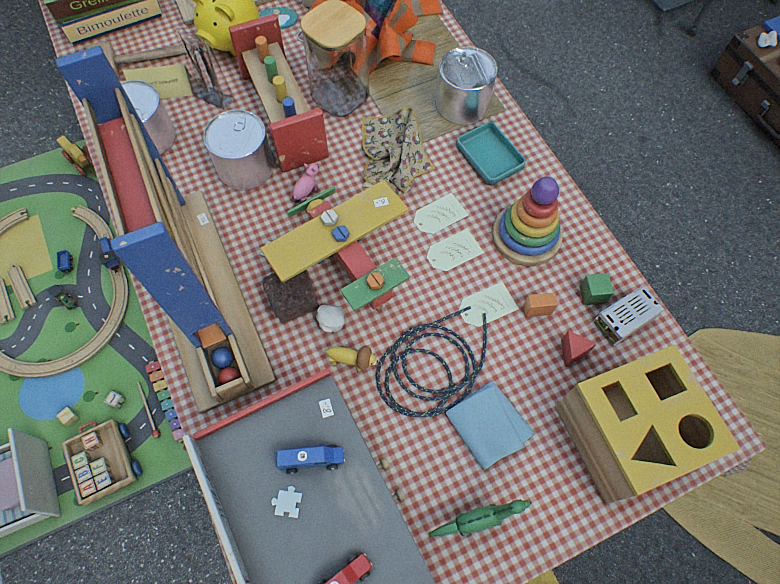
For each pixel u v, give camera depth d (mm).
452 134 1108
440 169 1075
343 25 988
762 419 1628
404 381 910
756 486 1555
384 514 718
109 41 1155
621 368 794
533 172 1073
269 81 1068
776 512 1528
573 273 988
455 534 820
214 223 1014
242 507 721
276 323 949
